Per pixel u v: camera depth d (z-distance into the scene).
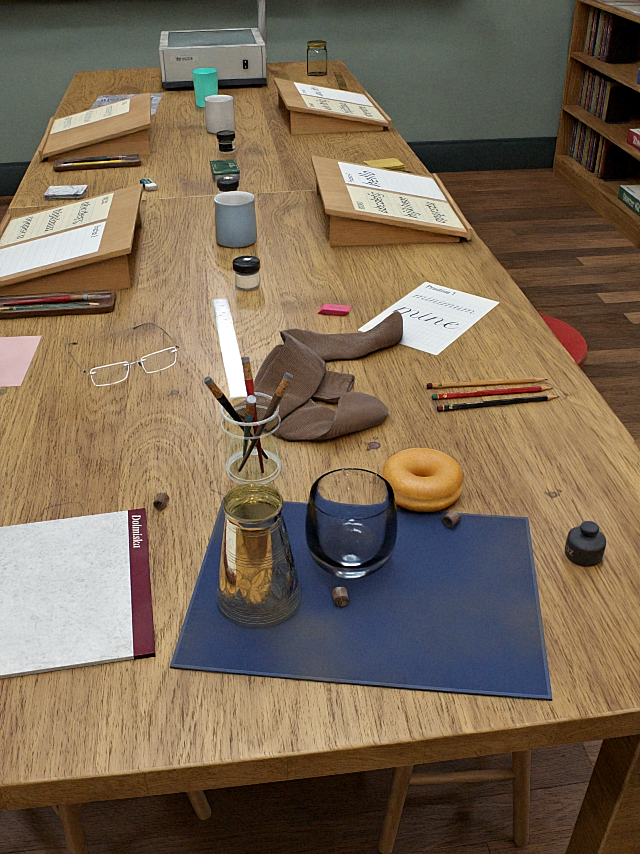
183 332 1.330
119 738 0.724
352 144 2.164
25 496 0.997
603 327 2.947
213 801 1.489
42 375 1.226
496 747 0.744
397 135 2.230
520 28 4.015
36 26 3.740
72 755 0.709
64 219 1.604
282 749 0.714
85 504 0.985
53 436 1.099
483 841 1.422
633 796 0.955
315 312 1.383
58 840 1.427
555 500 0.983
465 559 0.900
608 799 0.985
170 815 1.467
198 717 0.741
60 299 1.404
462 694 0.759
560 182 4.225
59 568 0.889
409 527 0.943
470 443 1.078
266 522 0.772
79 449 1.075
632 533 0.935
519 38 4.041
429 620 0.829
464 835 1.431
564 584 0.871
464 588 0.865
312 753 0.714
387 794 1.498
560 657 0.792
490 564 0.893
